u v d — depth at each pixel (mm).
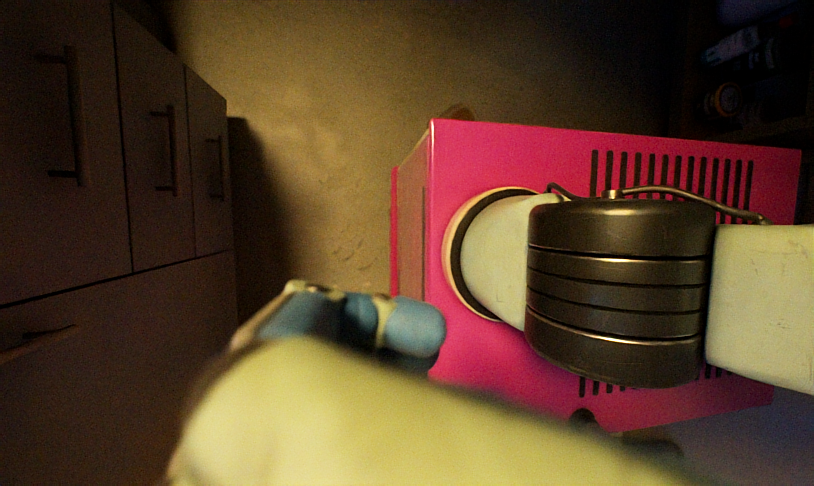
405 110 1007
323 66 939
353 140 978
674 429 885
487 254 340
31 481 322
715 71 1123
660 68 1221
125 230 455
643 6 1178
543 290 236
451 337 444
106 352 418
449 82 1032
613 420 528
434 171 417
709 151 524
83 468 382
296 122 935
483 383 463
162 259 538
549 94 1120
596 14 1135
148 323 501
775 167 563
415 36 993
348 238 1001
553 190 461
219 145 703
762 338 178
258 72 900
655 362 195
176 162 527
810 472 616
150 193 510
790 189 577
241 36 882
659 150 500
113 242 432
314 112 944
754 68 1041
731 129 1137
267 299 961
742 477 727
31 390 323
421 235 485
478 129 426
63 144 361
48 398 341
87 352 389
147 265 501
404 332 69
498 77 1070
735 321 188
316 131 950
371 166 998
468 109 1055
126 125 459
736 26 1095
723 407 587
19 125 315
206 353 686
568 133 459
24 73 320
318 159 959
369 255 1022
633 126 1216
